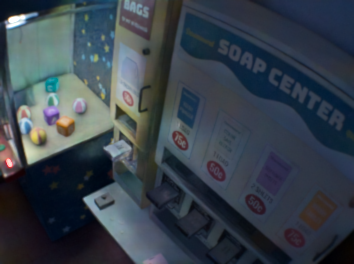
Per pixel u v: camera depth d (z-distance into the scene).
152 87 0.884
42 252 1.705
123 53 0.934
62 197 1.582
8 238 1.702
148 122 0.972
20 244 1.699
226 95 0.680
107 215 1.387
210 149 0.794
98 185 1.767
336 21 0.618
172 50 0.827
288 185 0.629
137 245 1.289
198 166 0.861
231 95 0.668
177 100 0.822
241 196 0.766
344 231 0.531
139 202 1.308
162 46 0.789
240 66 0.613
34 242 1.746
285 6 0.726
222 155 0.766
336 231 0.550
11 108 1.017
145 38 0.816
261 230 0.750
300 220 0.631
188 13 0.660
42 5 0.845
